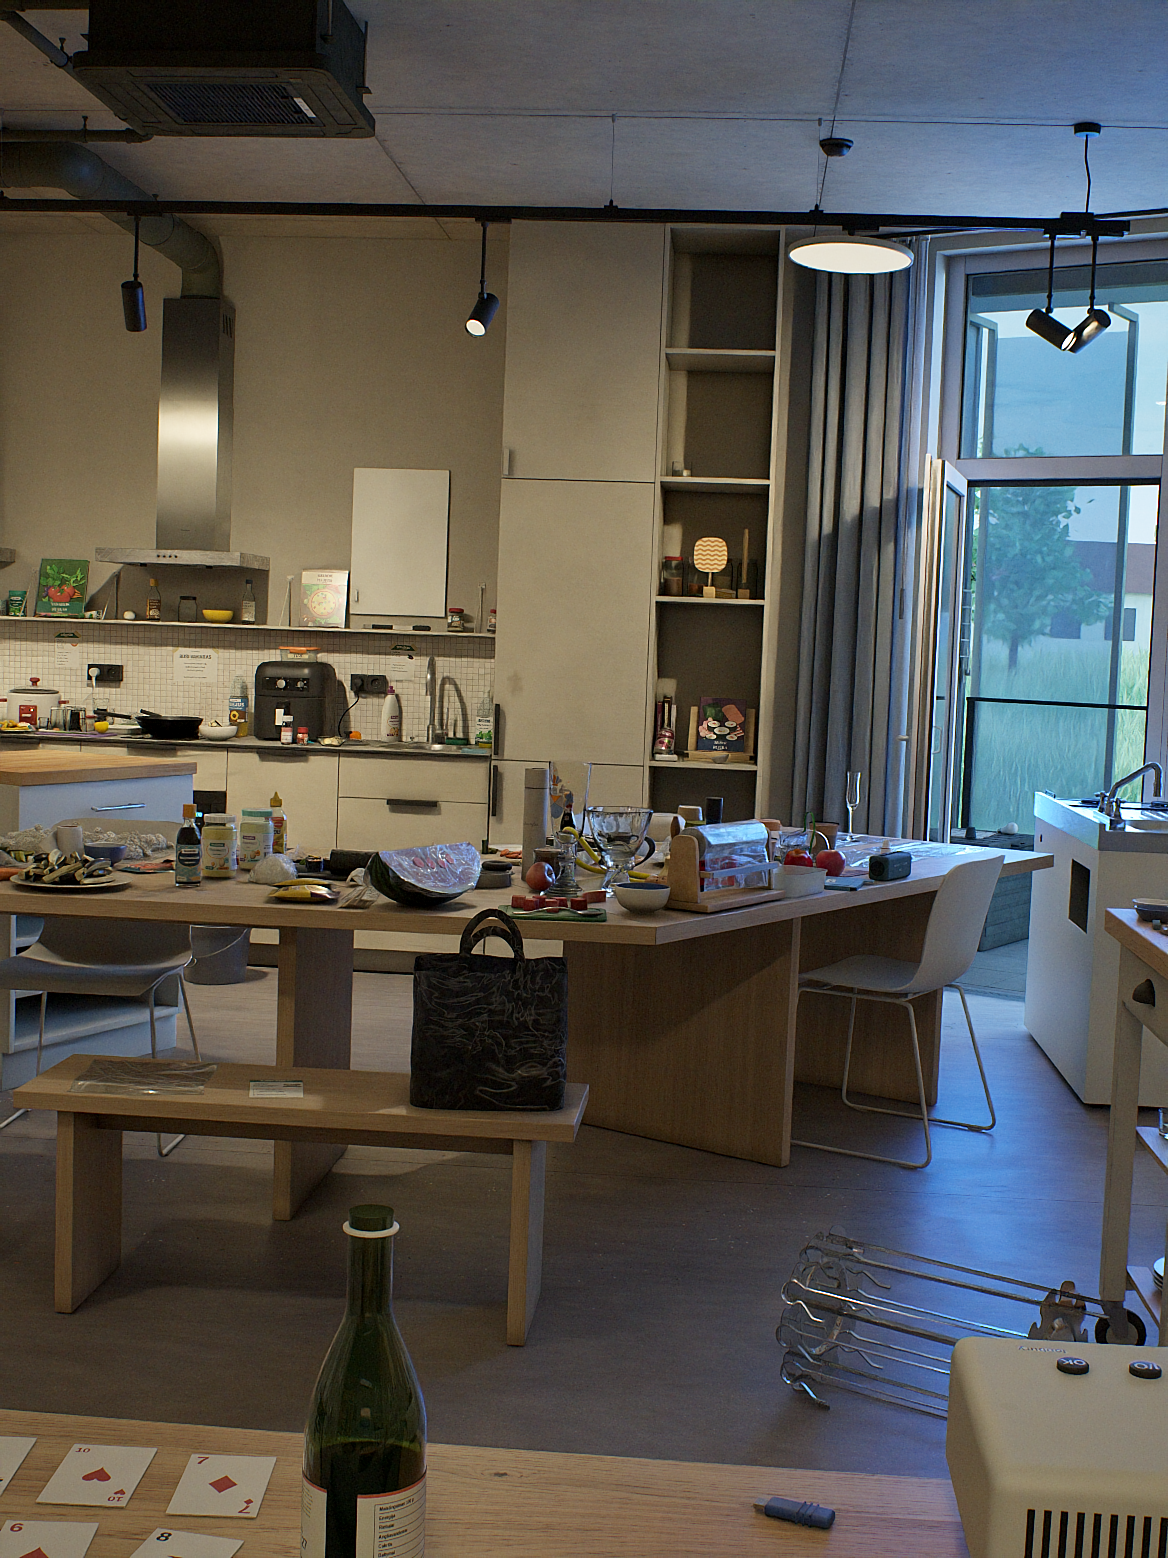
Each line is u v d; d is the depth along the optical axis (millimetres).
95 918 4663
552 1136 3584
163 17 4601
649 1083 5196
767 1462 3163
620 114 5879
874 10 4817
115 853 4652
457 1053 3649
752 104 5713
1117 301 8609
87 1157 3768
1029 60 5170
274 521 8021
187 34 4599
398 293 7911
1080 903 6255
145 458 8048
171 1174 4694
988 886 5189
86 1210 3774
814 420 7595
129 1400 3313
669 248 7240
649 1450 3194
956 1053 6465
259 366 7980
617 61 5335
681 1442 3231
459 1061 3651
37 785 5417
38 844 4859
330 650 8033
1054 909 6373
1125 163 6206
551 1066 3671
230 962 7194
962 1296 4020
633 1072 5227
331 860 4615
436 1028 3649
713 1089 5074
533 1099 3666
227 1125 3798
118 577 8093
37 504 8100
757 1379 3524
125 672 8112
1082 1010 5806
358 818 7470
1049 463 7353
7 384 8075
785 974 4930
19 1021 5758
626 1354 3625
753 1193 4727
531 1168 3628
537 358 7286
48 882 4235
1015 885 8935
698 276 7686
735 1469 1303
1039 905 6677
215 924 4639
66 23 5150
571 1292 3960
